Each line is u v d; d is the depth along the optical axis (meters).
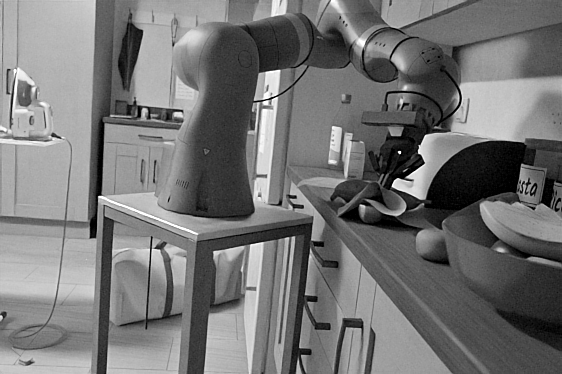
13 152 3.594
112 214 1.235
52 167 3.649
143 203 1.241
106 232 1.277
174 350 2.289
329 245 1.203
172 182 1.200
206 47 1.129
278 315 1.967
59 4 3.472
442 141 1.442
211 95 1.140
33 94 2.083
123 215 1.201
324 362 1.161
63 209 3.697
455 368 0.516
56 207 3.689
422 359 0.643
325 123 1.896
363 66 1.265
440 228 1.051
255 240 1.145
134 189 3.916
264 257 1.960
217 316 2.693
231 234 1.085
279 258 1.967
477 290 0.572
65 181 3.675
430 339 0.579
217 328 2.552
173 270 2.589
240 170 1.219
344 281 1.044
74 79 3.563
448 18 1.388
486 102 1.684
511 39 1.565
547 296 0.506
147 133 3.844
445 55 1.114
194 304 1.043
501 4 1.169
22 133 2.074
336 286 1.106
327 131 1.902
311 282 1.381
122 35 4.104
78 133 3.618
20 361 2.054
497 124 1.606
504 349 0.510
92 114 3.628
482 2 1.168
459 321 0.570
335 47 1.405
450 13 1.321
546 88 1.376
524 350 0.512
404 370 0.698
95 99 3.679
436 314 0.584
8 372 1.990
